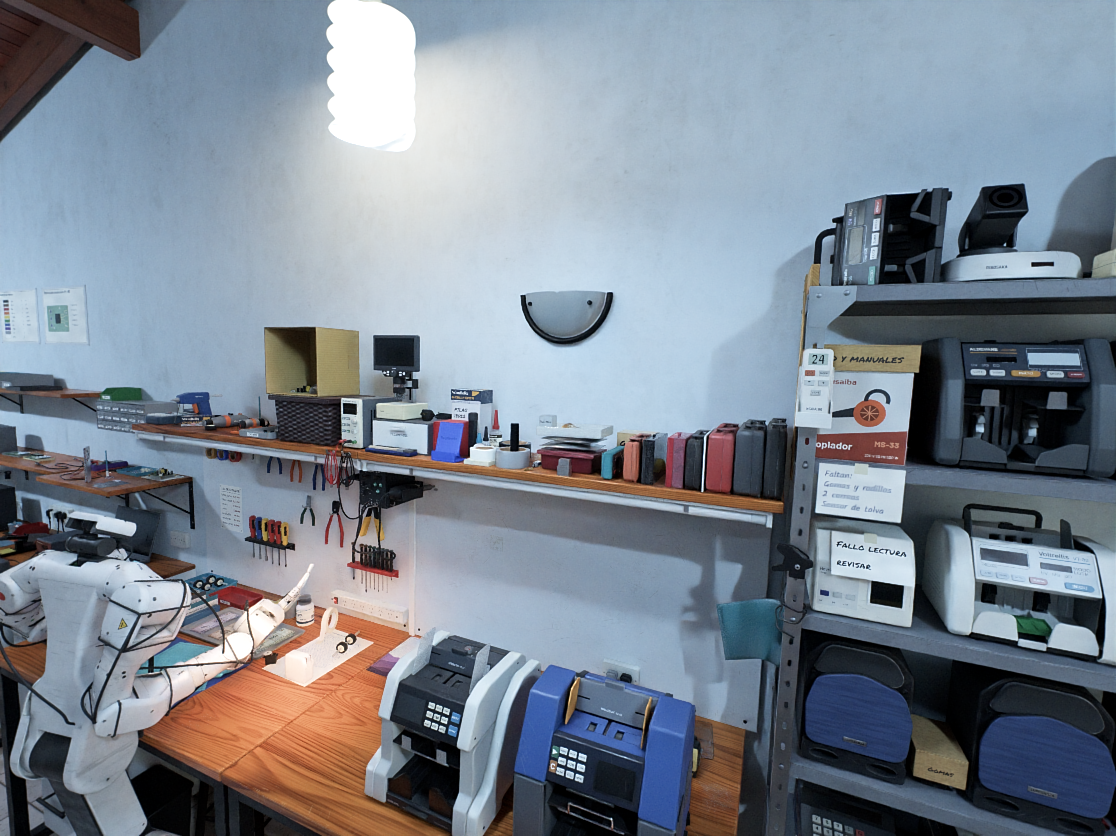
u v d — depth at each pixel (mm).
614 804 984
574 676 1168
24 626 1465
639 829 960
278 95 2045
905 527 1314
